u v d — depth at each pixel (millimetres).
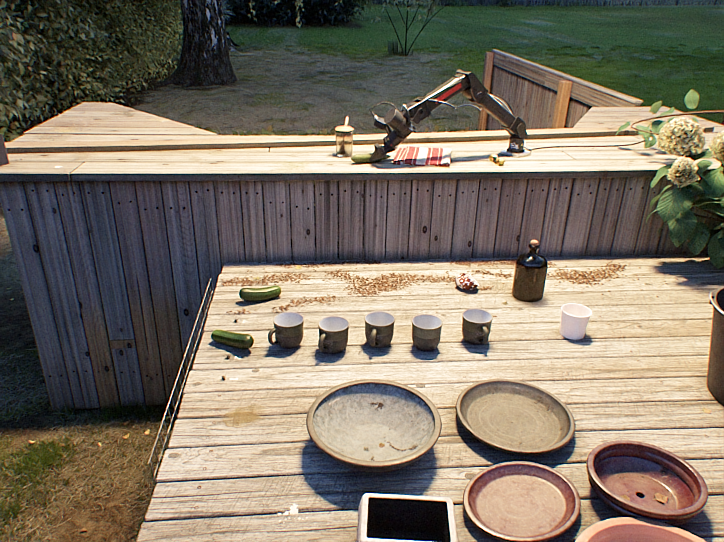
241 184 2265
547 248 2482
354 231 2382
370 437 1451
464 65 12982
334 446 1395
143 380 2595
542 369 1744
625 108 3554
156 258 2363
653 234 2492
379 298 2128
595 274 2340
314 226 2361
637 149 2647
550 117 4782
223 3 14479
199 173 2209
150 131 2810
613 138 2844
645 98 9742
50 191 2220
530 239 2458
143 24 9835
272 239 2367
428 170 2295
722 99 9701
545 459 1411
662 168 2255
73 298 2407
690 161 2073
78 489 2251
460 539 1203
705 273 2364
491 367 1748
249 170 2252
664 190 2290
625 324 1992
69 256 2337
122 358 2542
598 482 1259
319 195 2306
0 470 2339
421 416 1462
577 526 1239
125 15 9411
